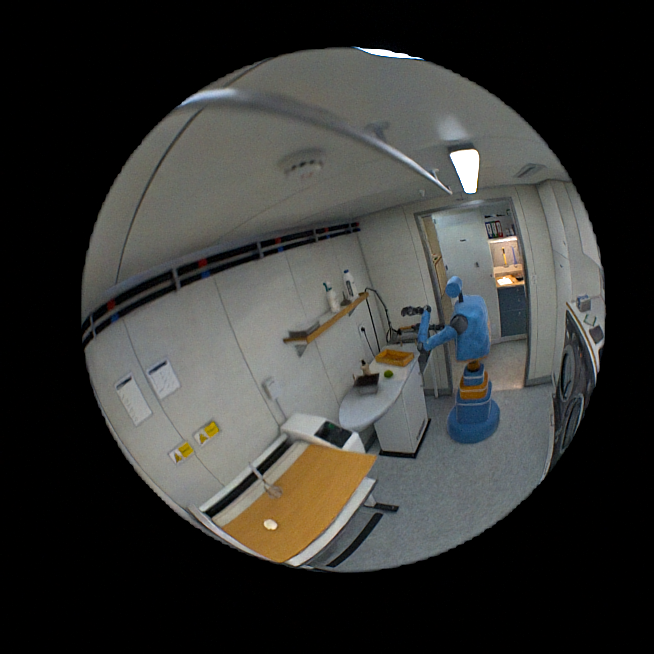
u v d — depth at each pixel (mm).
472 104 253
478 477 1424
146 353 840
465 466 1627
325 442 1211
